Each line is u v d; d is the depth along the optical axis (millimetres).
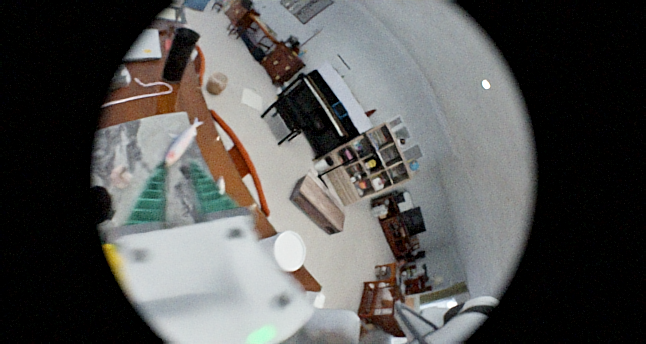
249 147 1596
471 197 1759
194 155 354
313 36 2128
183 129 339
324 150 2747
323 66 2122
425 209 4154
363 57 2102
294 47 2358
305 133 2757
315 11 1943
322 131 2630
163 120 281
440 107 1782
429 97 1869
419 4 573
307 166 2442
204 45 1390
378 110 2394
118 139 147
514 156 512
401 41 1544
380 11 1266
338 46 2178
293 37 2185
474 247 1788
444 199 3707
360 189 2959
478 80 634
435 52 1009
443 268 3366
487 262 1152
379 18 1483
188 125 357
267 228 482
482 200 1349
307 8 1952
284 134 2285
